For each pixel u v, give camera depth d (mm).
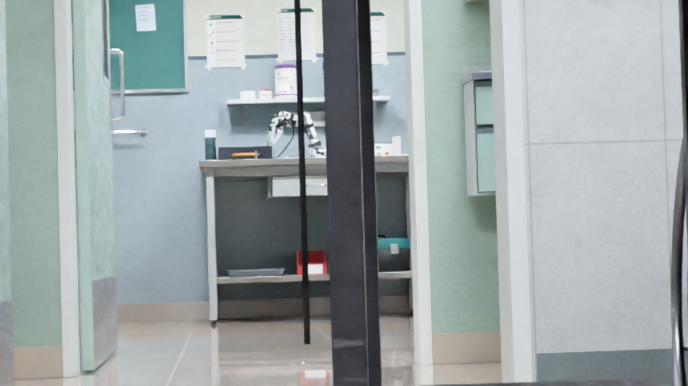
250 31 9053
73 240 5171
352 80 1412
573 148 3481
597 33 3494
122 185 8974
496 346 5210
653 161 3493
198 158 9009
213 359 5744
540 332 3463
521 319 3457
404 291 9065
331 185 1410
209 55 9031
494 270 5224
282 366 5312
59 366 5109
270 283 9014
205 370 5239
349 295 1406
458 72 5238
